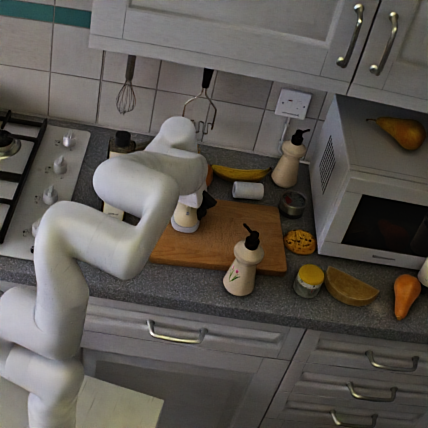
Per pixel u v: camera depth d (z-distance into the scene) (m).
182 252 1.575
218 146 1.939
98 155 1.811
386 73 1.406
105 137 1.875
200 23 1.348
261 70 1.421
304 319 1.530
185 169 1.259
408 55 1.380
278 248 1.647
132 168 1.092
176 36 1.370
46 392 1.141
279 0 1.307
